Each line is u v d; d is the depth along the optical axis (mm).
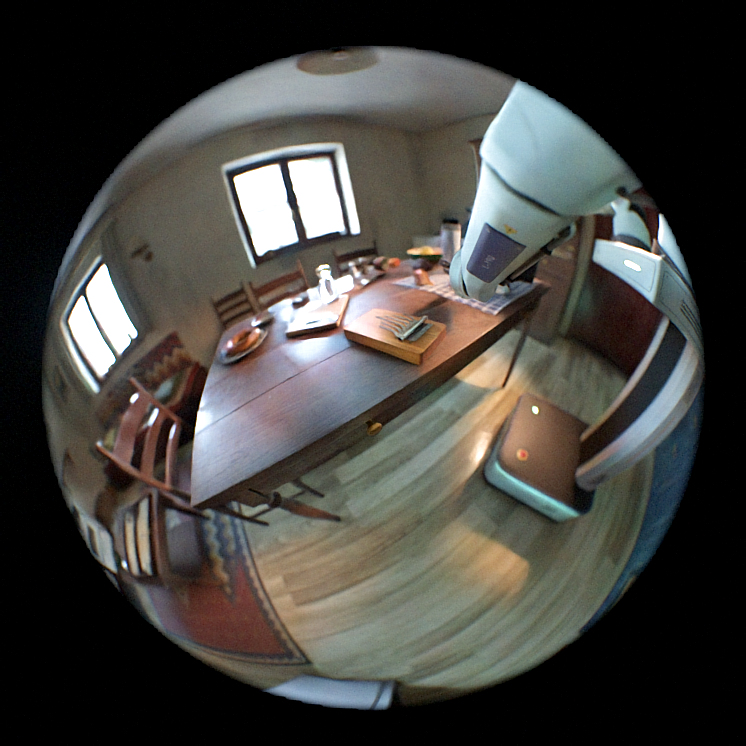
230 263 1229
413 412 1134
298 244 1645
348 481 883
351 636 291
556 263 883
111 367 746
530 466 527
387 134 1001
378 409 293
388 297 593
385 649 227
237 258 1243
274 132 589
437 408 1122
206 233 932
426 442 975
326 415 282
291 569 550
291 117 484
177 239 781
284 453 242
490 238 114
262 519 742
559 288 974
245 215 1145
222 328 1499
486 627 217
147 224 470
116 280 458
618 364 886
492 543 524
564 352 1233
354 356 380
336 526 715
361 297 633
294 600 425
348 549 628
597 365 1018
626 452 193
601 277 763
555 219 53
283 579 505
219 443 266
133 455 767
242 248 1217
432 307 493
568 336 1373
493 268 157
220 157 520
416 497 772
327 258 1734
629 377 755
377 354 372
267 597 412
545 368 1158
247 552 588
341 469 938
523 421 670
